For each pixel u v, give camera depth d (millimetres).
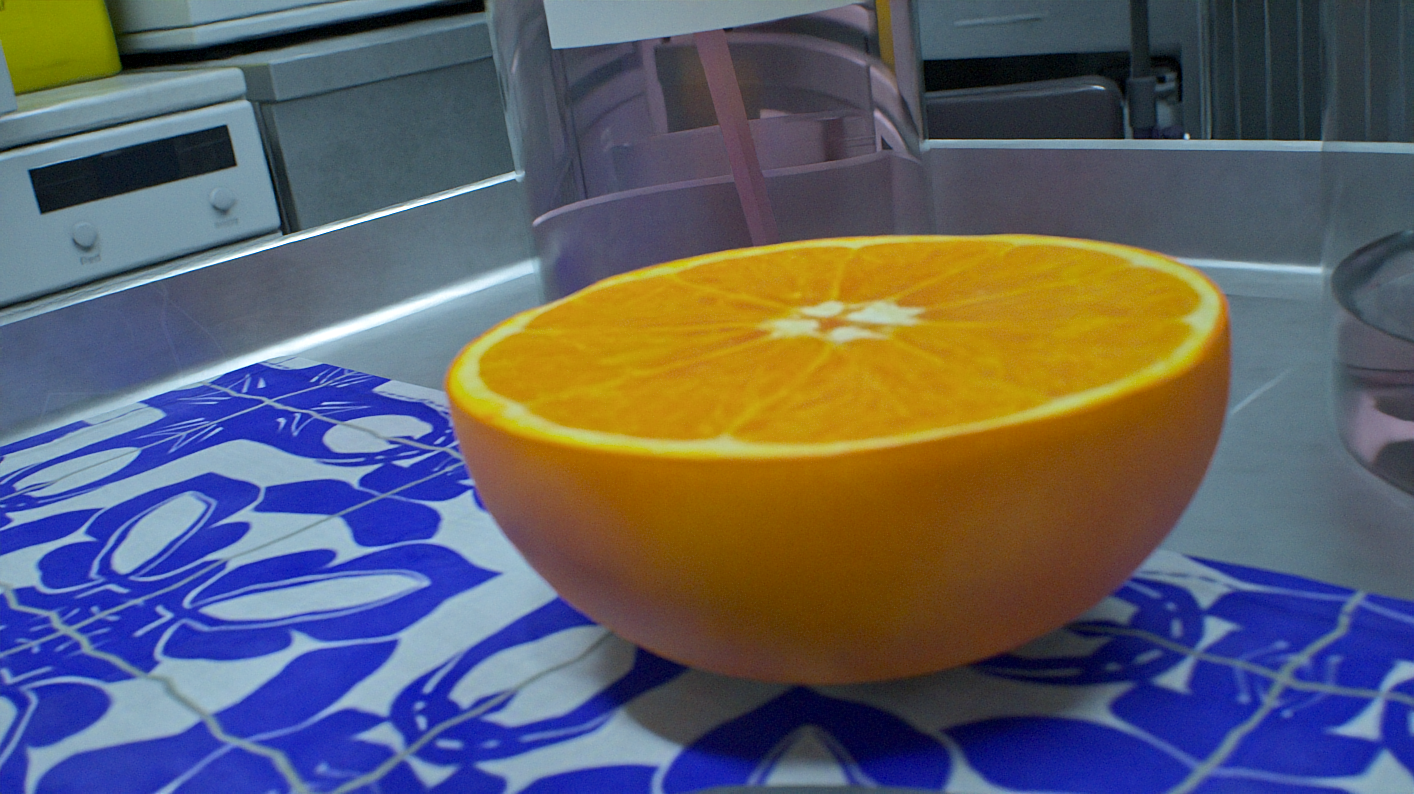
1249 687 123
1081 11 2078
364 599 166
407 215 304
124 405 264
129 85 1038
